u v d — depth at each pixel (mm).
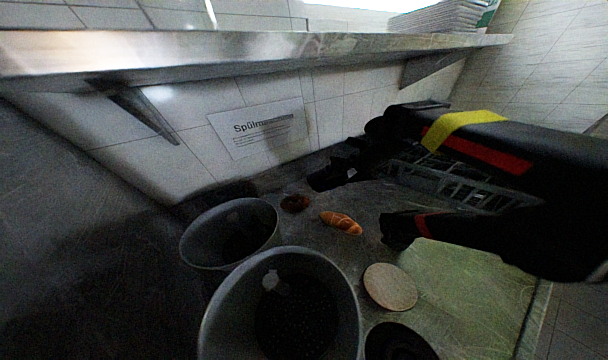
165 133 313
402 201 554
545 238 114
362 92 692
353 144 397
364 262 394
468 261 370
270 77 453
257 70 303
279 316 288
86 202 242
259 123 502
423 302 316
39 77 109
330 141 752
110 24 269
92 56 115
